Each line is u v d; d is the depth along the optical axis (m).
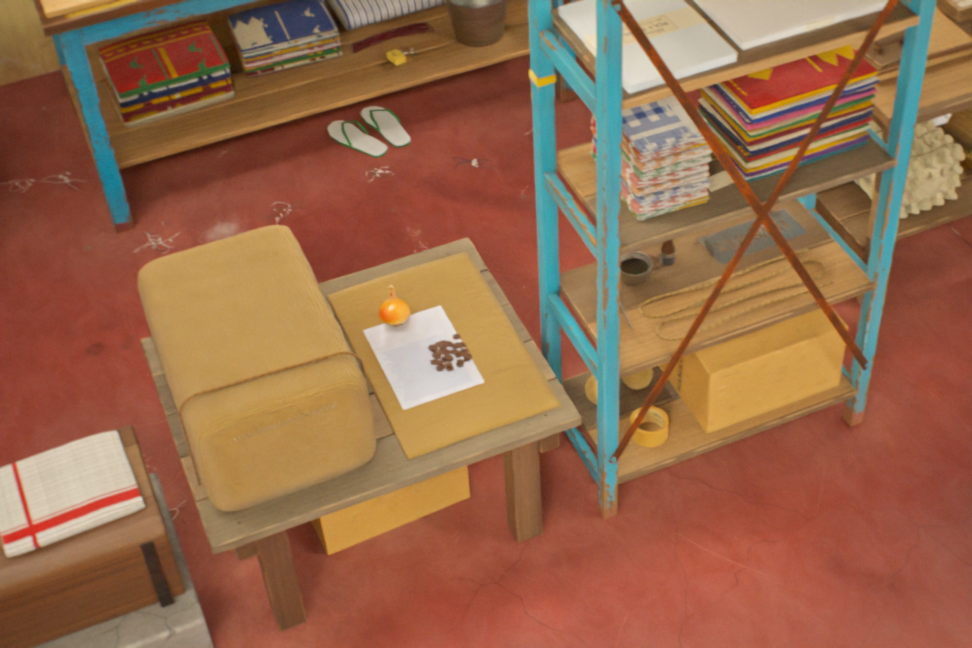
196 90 4.747
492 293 3.785
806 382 3.814
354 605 3.611
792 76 3.246
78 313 4.415
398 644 3.525
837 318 3.630
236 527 3.268
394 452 3.409
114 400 4.148
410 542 3.745
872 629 3.501
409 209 4.707
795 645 3.478
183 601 3.444
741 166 3.298
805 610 3.548
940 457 3.877
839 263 3.669
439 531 3.767
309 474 3.297
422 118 5.060
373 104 5.132
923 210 4.297
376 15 5.072
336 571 3.688
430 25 5.098
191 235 4.658
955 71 3.937
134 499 3.275
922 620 3.513
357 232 4.635
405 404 3.513
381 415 3.495
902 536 3.695
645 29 3.054
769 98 3.191
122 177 4.890
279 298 3.364
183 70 4.697
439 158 4.894
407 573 3.675
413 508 3.764
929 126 4.275
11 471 3.345
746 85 3.229
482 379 3.563
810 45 3.025
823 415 4.001
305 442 3.227
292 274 3.426
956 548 3.661
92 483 3.306
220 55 4.758
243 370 3.202
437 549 3.725
